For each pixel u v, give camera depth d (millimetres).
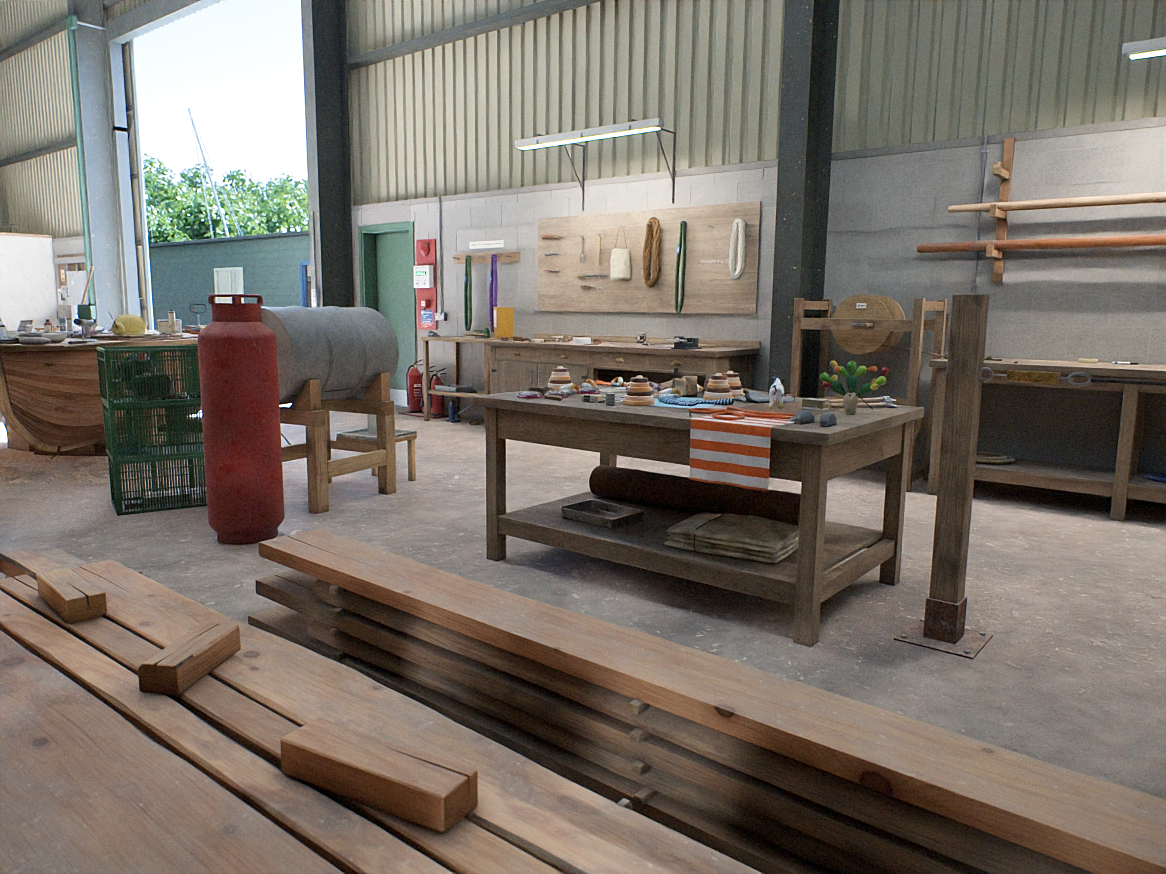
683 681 1822
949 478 3038
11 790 1375
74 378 6014
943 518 3067
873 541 3681
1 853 1218
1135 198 5034
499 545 4061
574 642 2029
